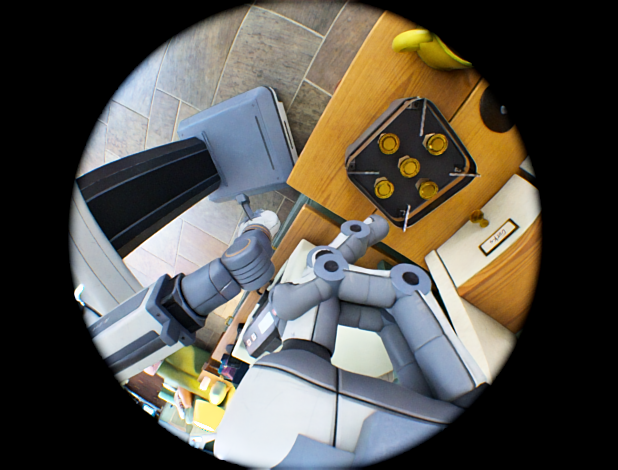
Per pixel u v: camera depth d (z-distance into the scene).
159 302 0.256
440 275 0.314
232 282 0.303
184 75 1.035
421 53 0.205
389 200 0.272
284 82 0.998
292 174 0.332
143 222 0.618
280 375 0.056
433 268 0.335
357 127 0.280
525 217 0.220
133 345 0.247
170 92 1.094
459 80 0.223
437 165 0.238
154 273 2.058
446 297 0.283
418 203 0.267
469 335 0.222
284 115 1.005
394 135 0.211
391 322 0.094
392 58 0.228
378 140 0.235
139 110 1.173
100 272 0.303
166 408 3.947
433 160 0.236
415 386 0.074
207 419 1.639
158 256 1.894
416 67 0.228
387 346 0.092
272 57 0.941
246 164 0.997
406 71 0.233
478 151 0.264
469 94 0.233
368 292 0.086
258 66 0.972
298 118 1.082
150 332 0.251
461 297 0.269
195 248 1.738
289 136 1.033
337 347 0.455
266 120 0.883
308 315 0.083
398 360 0.084
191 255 1.795
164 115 1.174
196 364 2.385
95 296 0.292
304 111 1.059
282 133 0.953
